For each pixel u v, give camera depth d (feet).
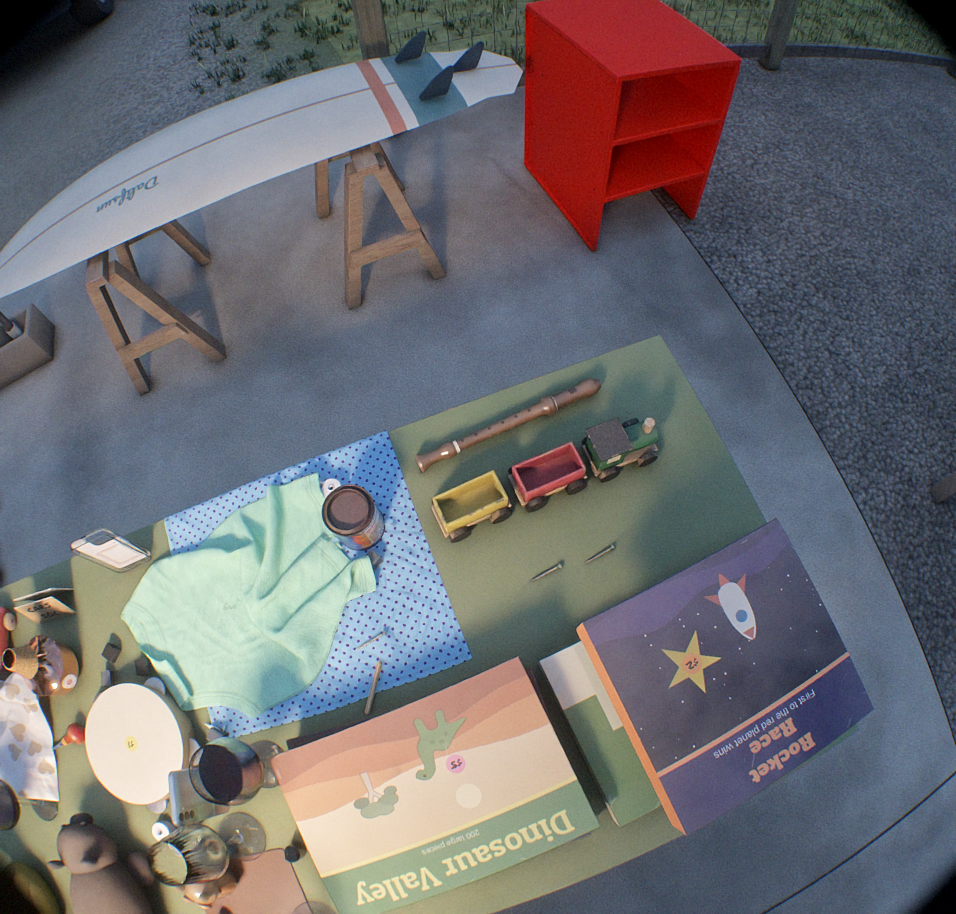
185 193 4.620
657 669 2.156
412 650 2.798
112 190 4.751
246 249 7.101
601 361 3.356
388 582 2.929
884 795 4.337
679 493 3.041
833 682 2.077
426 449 3.194
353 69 5.268
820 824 4.320
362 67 5.281
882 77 8.788
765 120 7.882
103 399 6.363
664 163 6.245
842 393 5.985
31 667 2.397
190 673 2.766
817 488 5.582
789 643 2.155
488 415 3.255
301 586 2.915
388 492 3.108
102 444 6.129
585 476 3.009
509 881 2.353
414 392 6.170
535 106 6.388
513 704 2.382
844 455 5.706
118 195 4.707
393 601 2.892
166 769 2.437
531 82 6.155
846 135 7.823
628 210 7.061
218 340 6.567
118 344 5.494
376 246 5.830
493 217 7.073
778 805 4.448
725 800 1.939
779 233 6.899
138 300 5.134
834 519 5.448
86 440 6.162
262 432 6.076
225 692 2.727
